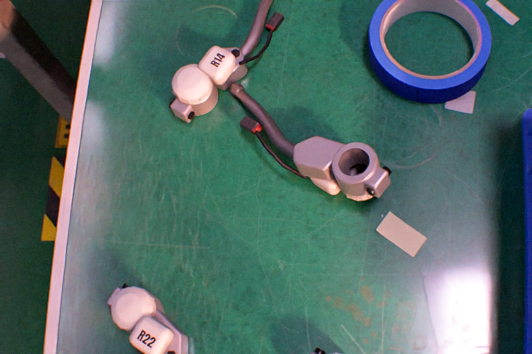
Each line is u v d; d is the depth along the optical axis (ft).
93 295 1.565
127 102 1.744
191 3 1.831
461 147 1.564
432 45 1.674
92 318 1.545
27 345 4.252
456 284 1.450
